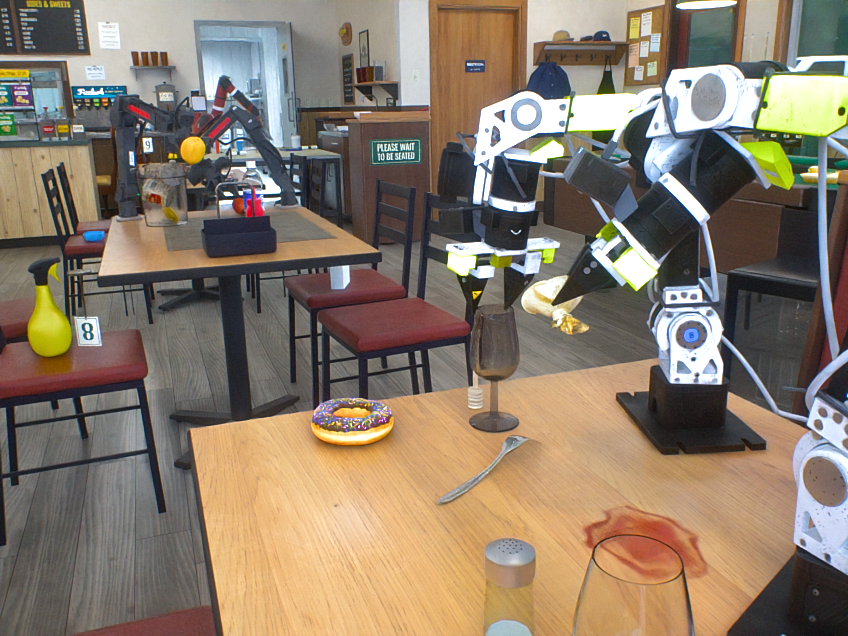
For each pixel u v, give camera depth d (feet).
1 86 21.221
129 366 6.933
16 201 21.688
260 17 29.884
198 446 3.081
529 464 2.871
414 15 23.871
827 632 1.875
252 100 49.908
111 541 6.911
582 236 22.048
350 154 21.488
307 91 31.205
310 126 31.600
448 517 2.514
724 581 2.152
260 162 22.020
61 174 14.495
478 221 3.156
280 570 2.245
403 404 3.471
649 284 3.003
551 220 15.336
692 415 3.070
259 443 3.097
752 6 21.015
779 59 20.341
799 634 1.888
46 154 21.650
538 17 25.289
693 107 2.052
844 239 4.512
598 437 3.089
